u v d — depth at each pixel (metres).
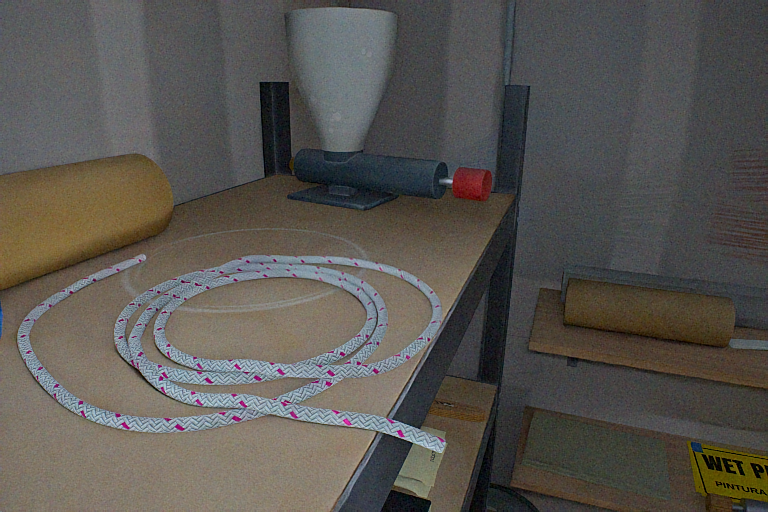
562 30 1.053
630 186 1.097
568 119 1.102
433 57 1.162
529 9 1.062
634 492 1.038
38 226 0.411
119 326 0.356
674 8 0.969
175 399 0.288
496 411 0.920
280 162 0.962
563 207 1.161
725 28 0.949
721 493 1.032
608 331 1.017
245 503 0.217
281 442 0.256
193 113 0.748
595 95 1.068
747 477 1.073
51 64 0.528
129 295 0.426
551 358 1.279
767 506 0.941
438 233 0.609
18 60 0.494
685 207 1.070
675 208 1.078
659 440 1.172
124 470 0.233
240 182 0.880
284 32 0.945
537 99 1.112
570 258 1.190
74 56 0.553
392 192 0.719
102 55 0.587
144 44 0.644
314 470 0.237
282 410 0.262
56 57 0.533
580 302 0.986
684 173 1.052
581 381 1.269
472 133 1.182
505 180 0.826
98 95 0.590
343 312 0.401
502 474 1.436
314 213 0.692
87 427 0.262
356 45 0.642
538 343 0.973
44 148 0.535
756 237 1.037
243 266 0.476
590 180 1.123
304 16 0.637
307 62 0.656
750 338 0.986
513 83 1.119
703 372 0.879
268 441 0.256
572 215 1.159
